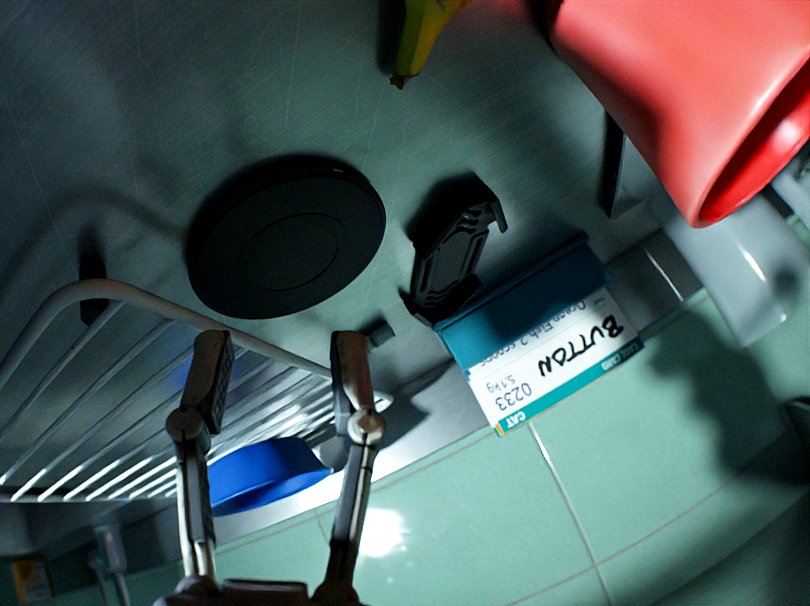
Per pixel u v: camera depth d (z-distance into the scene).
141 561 0.614
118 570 0.546
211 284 0.176
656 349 0.357
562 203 0.237
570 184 0.219
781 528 0.212
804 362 0.247
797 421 0.236
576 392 0.305
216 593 0.084
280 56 0.102
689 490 0.305
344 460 0.488
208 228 0.147
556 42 0.109
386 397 0.371
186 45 0.089
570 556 0.356
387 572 0.450
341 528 0.097
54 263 0.136
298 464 0.327
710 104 0.057
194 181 0.133
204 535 0.094
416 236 0.216
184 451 0.110
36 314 0.119
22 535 0.603
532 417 0.298
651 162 0.096
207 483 0.112
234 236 0.155
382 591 0.446
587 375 0.282
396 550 0.452
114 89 0.092
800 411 0.228
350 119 0.133
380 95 0.127
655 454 0.336
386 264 0.230
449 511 0.435
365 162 0.155
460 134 0.156
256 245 0.164
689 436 0.319
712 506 0.286
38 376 0.191
